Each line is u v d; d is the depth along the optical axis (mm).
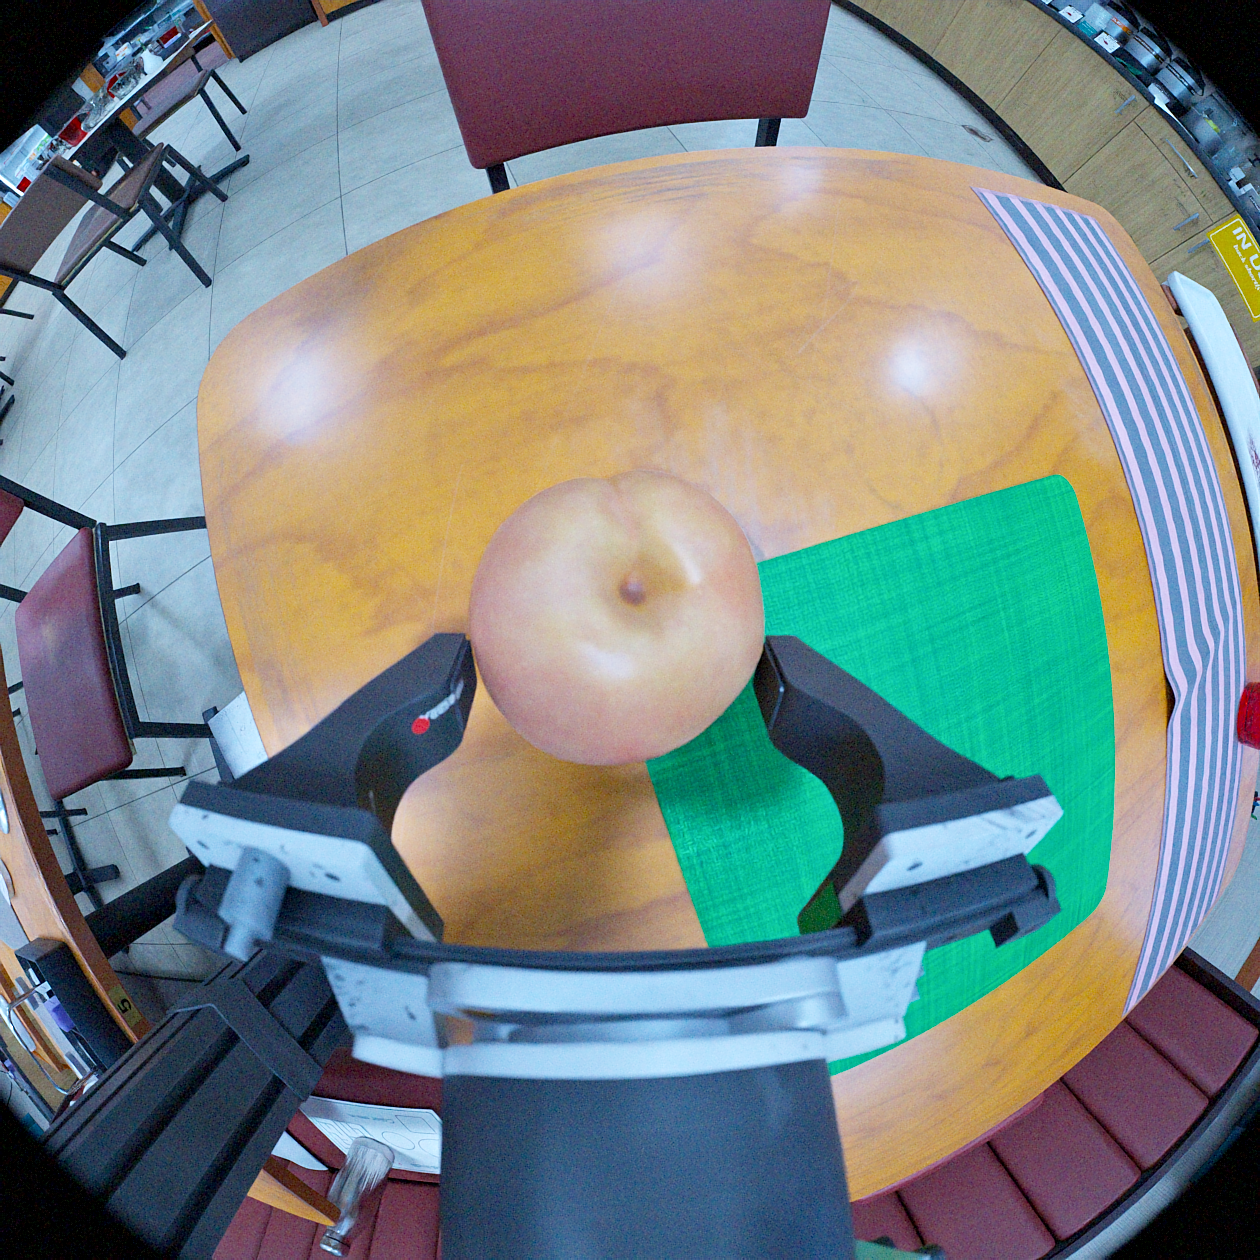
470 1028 178
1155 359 198
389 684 108
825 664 123
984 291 189
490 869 179
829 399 184
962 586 186
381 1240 283
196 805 61
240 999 132
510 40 196
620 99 294
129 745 471
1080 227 195
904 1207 272
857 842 76
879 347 186
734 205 183
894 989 62
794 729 119
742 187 183
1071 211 195
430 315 177
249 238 876
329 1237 184
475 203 177
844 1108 188
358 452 176
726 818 181
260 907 52
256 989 146
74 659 436
